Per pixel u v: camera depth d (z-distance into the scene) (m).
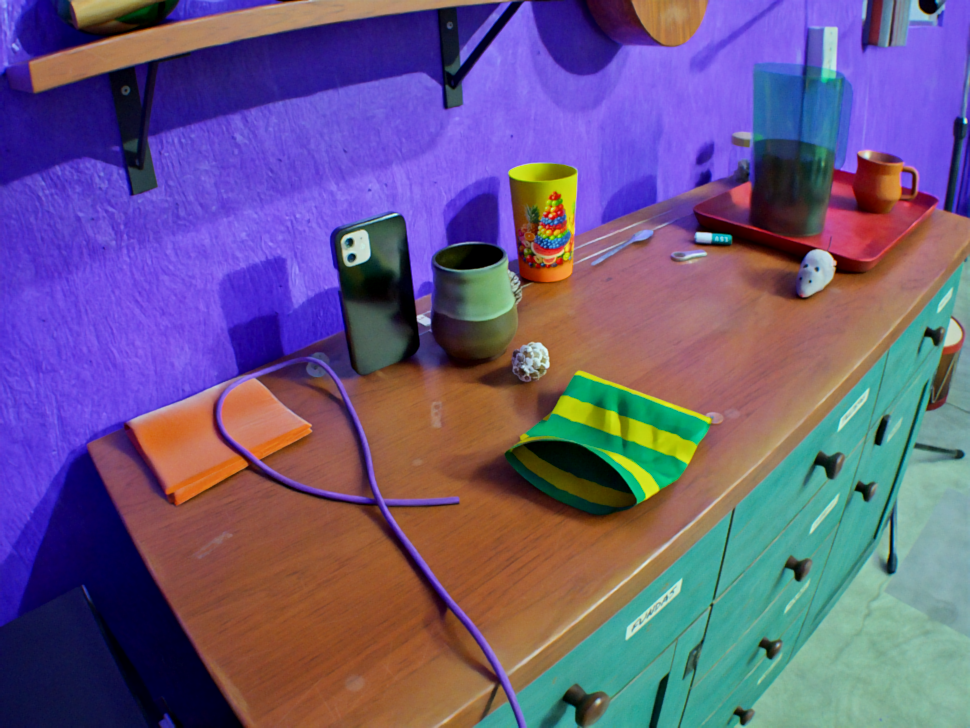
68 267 0.564
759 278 0.815
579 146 0.939
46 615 0.491
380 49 0.693
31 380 0.571
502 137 0.845
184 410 0.623
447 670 0.391
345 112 0.695
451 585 0.449
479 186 0.849
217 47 0.582
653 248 0.910
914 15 1.948
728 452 0.543
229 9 0.574
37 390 0.578
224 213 0.650
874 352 0.667
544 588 0.441
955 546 1.375
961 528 1.419
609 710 0.580
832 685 1.137
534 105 0.859
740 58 1.126
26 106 0.487
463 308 0.647
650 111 1.013
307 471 0.561
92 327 0.598
